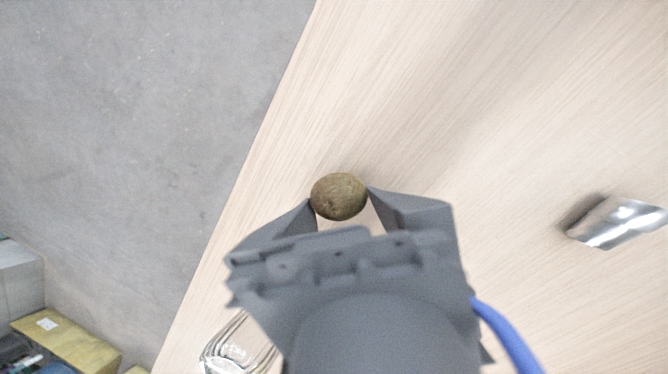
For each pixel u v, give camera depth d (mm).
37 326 2309
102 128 1377
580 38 125
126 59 1166
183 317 330
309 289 63
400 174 176
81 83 1302
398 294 64
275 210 220
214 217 1372
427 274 61
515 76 138
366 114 168
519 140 148
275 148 198
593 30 123
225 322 305
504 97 143
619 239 129
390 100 161
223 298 289
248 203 227
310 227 131
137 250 1702
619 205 128
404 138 167
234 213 236
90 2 1113
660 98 124
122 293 1976
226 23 970
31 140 1604
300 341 59
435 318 59
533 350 196
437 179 170
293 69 172
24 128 1580
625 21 118
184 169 1309
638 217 122
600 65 126
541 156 148
